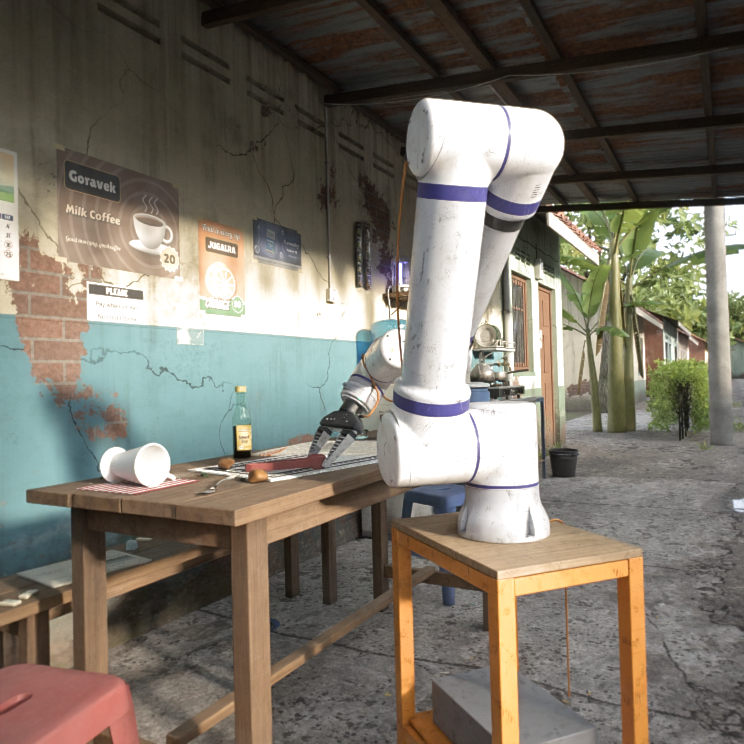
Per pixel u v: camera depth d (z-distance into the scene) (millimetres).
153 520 1330
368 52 3209
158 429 2554
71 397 2220
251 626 1194
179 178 2699
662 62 3099
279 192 3305
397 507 3724
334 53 3276
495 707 1130
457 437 1279
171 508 1189
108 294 2369
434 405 1235
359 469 1570
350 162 3947
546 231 8253
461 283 1183
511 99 3530
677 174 4557
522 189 1196
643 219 9950
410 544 1452
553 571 1165
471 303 1218
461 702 1389
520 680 1482
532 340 7530
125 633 2385
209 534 1253
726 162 4518
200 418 2758
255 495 1248
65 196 2226
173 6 2699
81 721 1000
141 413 2482
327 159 3689
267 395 3163
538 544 1287
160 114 2618
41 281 2140
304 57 3314
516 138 1123
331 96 3657
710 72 3151
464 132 1094
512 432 1319
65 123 2237
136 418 2461
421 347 1225
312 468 1546
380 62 3330
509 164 1143
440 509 2753
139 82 2528
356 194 3999
